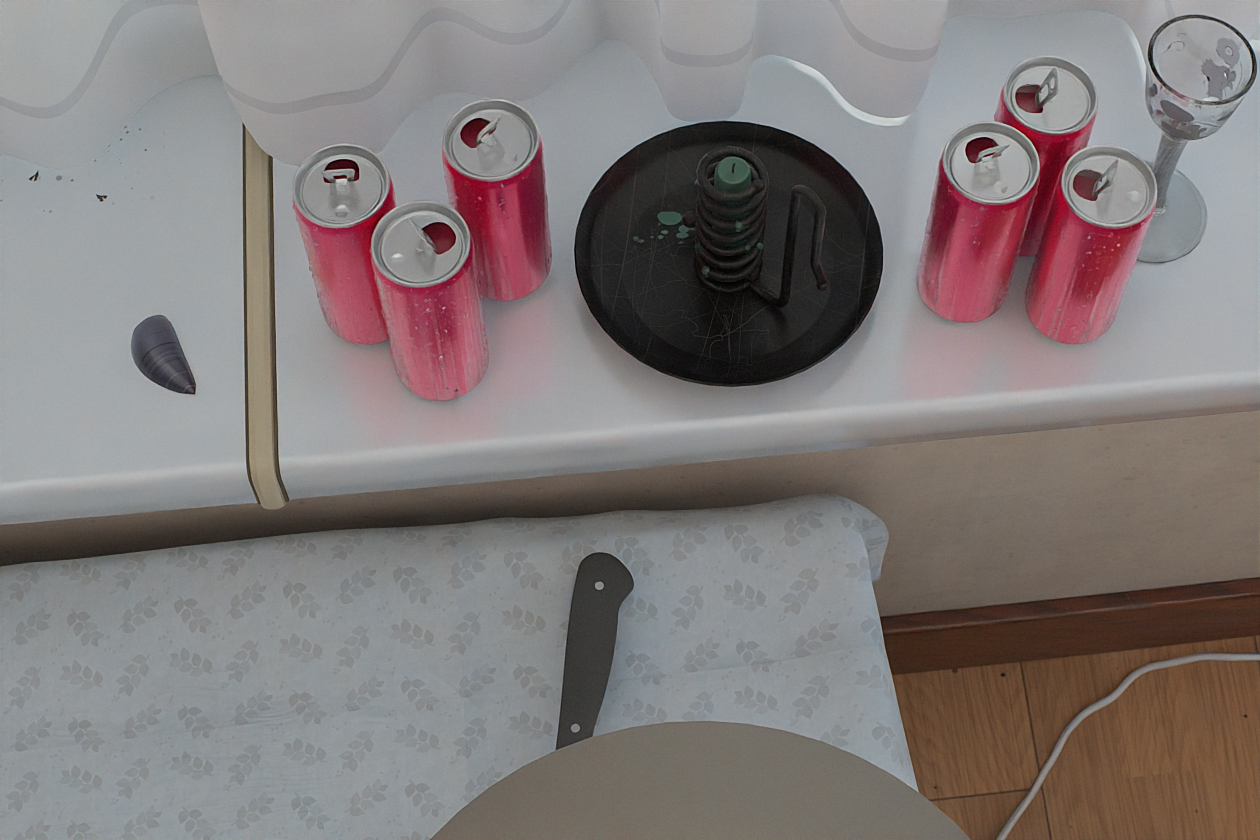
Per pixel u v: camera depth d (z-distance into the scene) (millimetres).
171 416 1212
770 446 1231
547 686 1259
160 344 1217
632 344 1214
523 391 1218
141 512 1227
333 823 1221
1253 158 1288
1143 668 1678
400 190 1278
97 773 1234
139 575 1286
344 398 1217
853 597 1271
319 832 1219
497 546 1290
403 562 1284
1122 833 1625
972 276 1185
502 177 1126
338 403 1215
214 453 1201
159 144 1294
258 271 1248
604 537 1291
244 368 1225
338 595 1275
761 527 1292
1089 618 1612
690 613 1277
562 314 1240
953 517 1453
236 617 1271
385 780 1233
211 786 1231
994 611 1604
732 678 1261
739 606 1279
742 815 896
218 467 1199
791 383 1220
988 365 1225
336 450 1202
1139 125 1298
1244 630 1676
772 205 1269
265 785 1231
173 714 1250
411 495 1337
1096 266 1147
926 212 1270
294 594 1275
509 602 1276
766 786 948
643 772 972
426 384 1193
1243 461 1420
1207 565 1584
